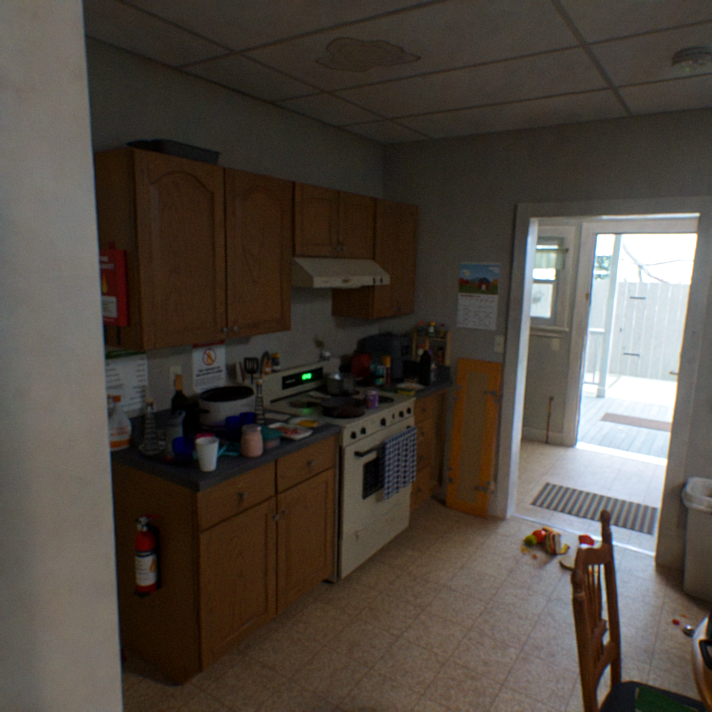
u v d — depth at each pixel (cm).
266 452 238.1
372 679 233.4
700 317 302.3
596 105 288.9
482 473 378.9
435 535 355.9
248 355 308.0
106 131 225.3
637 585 307.2
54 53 22.0
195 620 217.5
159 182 212.7
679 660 250.3
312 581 277.2
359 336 400.5
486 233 364.2
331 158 349.1
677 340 826.3
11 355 21.9
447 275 383.5
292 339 338.0
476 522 375.1
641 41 206.2
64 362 23.7
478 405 377.6
